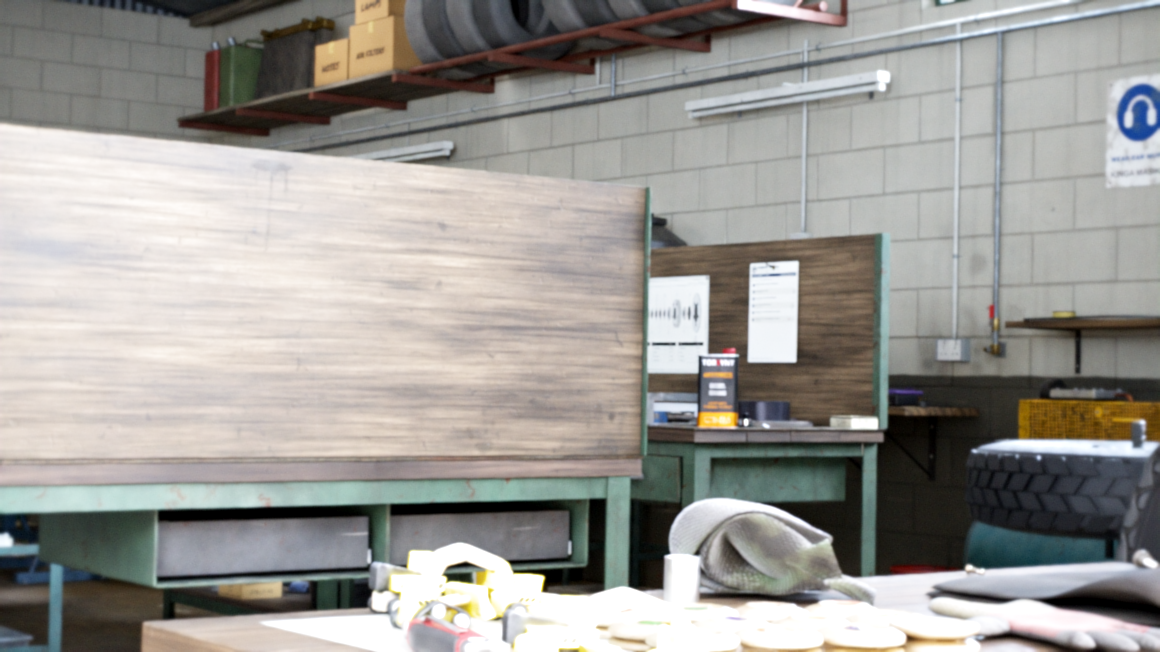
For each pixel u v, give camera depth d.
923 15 8.009
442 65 9.942
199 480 3.086
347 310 3.251
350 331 3.254
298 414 3.194
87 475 2.975
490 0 9.439
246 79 12.043
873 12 8.242
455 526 3.487
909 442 7.994
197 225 3.090
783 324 5.792
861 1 8.302
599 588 9.117
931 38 7.969
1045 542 6.833
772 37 8.750
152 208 3.045
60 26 12.693
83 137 2.978
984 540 7.049
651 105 9.436
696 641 1.236
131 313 3.022
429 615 1.498
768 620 1.520
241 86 12.022
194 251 3.086
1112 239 7.206
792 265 5.771
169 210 3.062
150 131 13.060
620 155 9.620
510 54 9.577
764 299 5.864
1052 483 4.395
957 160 7.808
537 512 3.594
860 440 5.426
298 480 3.191
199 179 3.093
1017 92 7.594
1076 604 1.736
